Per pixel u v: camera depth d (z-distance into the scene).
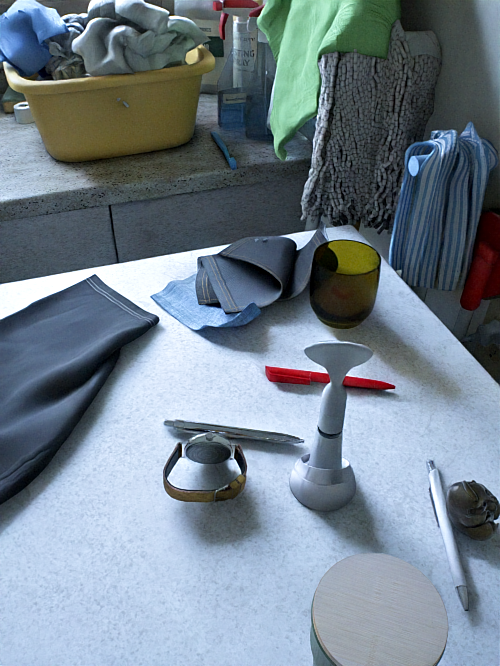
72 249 1.209
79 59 1.103
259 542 0.503
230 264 0.786
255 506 0.530
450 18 0.802
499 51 0.729
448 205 0.771
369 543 0.502
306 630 0.446
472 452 0.577
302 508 0.529
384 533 0.510
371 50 0.781
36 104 1.100
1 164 1.196
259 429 0.599
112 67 1.082
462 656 0.431
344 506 0.530
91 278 0.785
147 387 0.643
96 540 0.503
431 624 0.358
